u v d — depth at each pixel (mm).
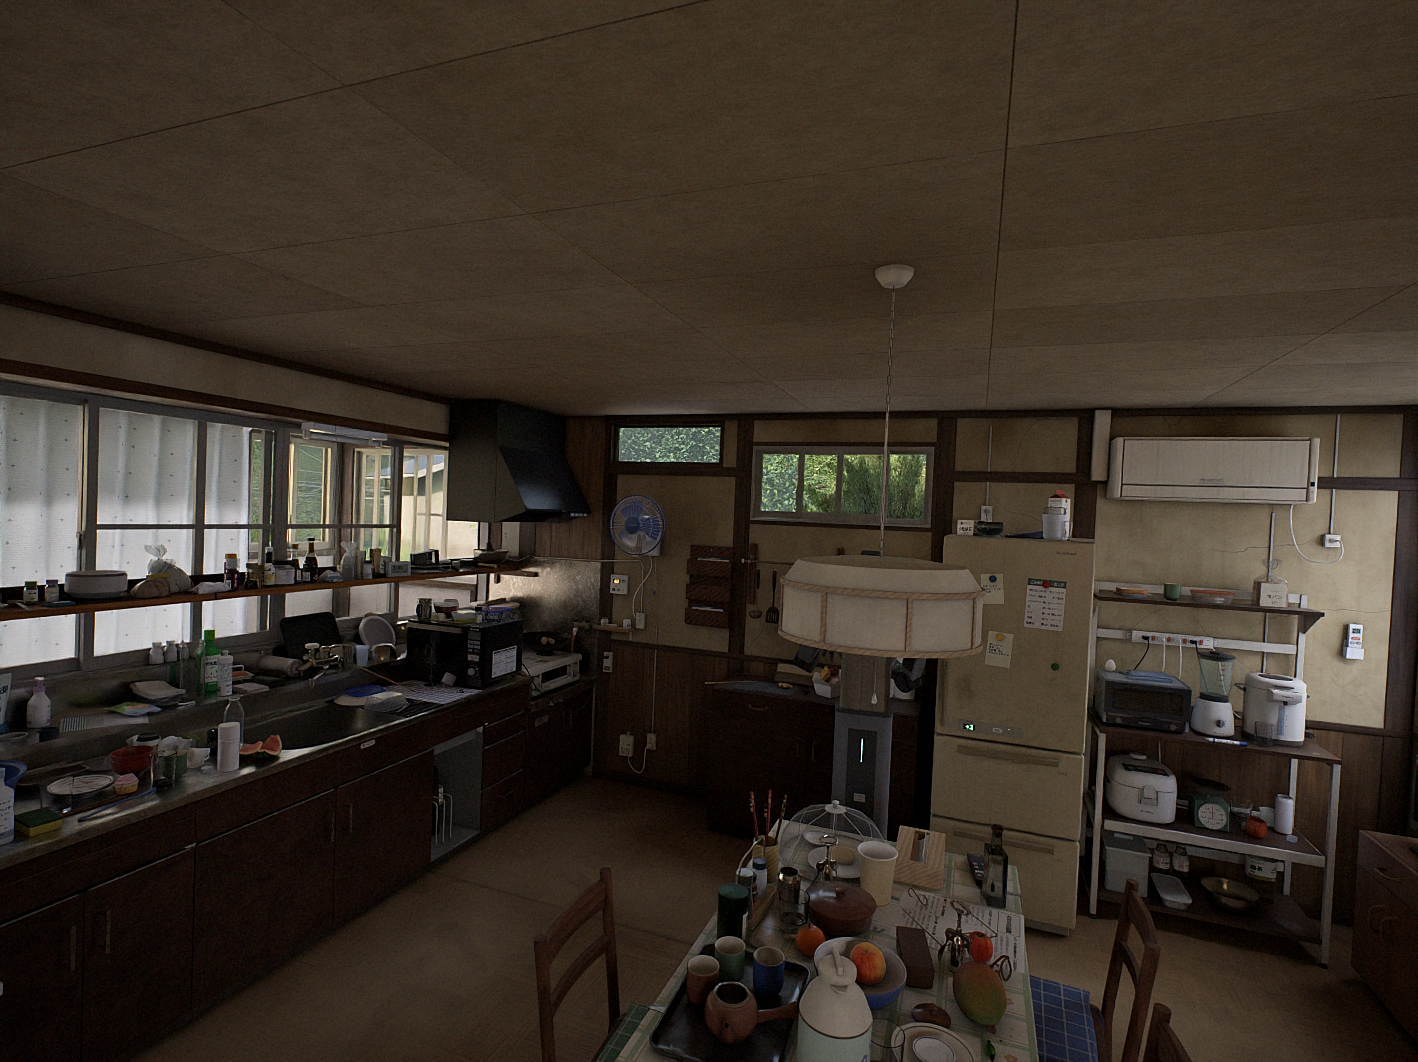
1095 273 1756
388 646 3898
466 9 911
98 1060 2134
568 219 1561
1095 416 3679
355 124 1202
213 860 2434
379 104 1138
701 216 1516
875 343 2539
